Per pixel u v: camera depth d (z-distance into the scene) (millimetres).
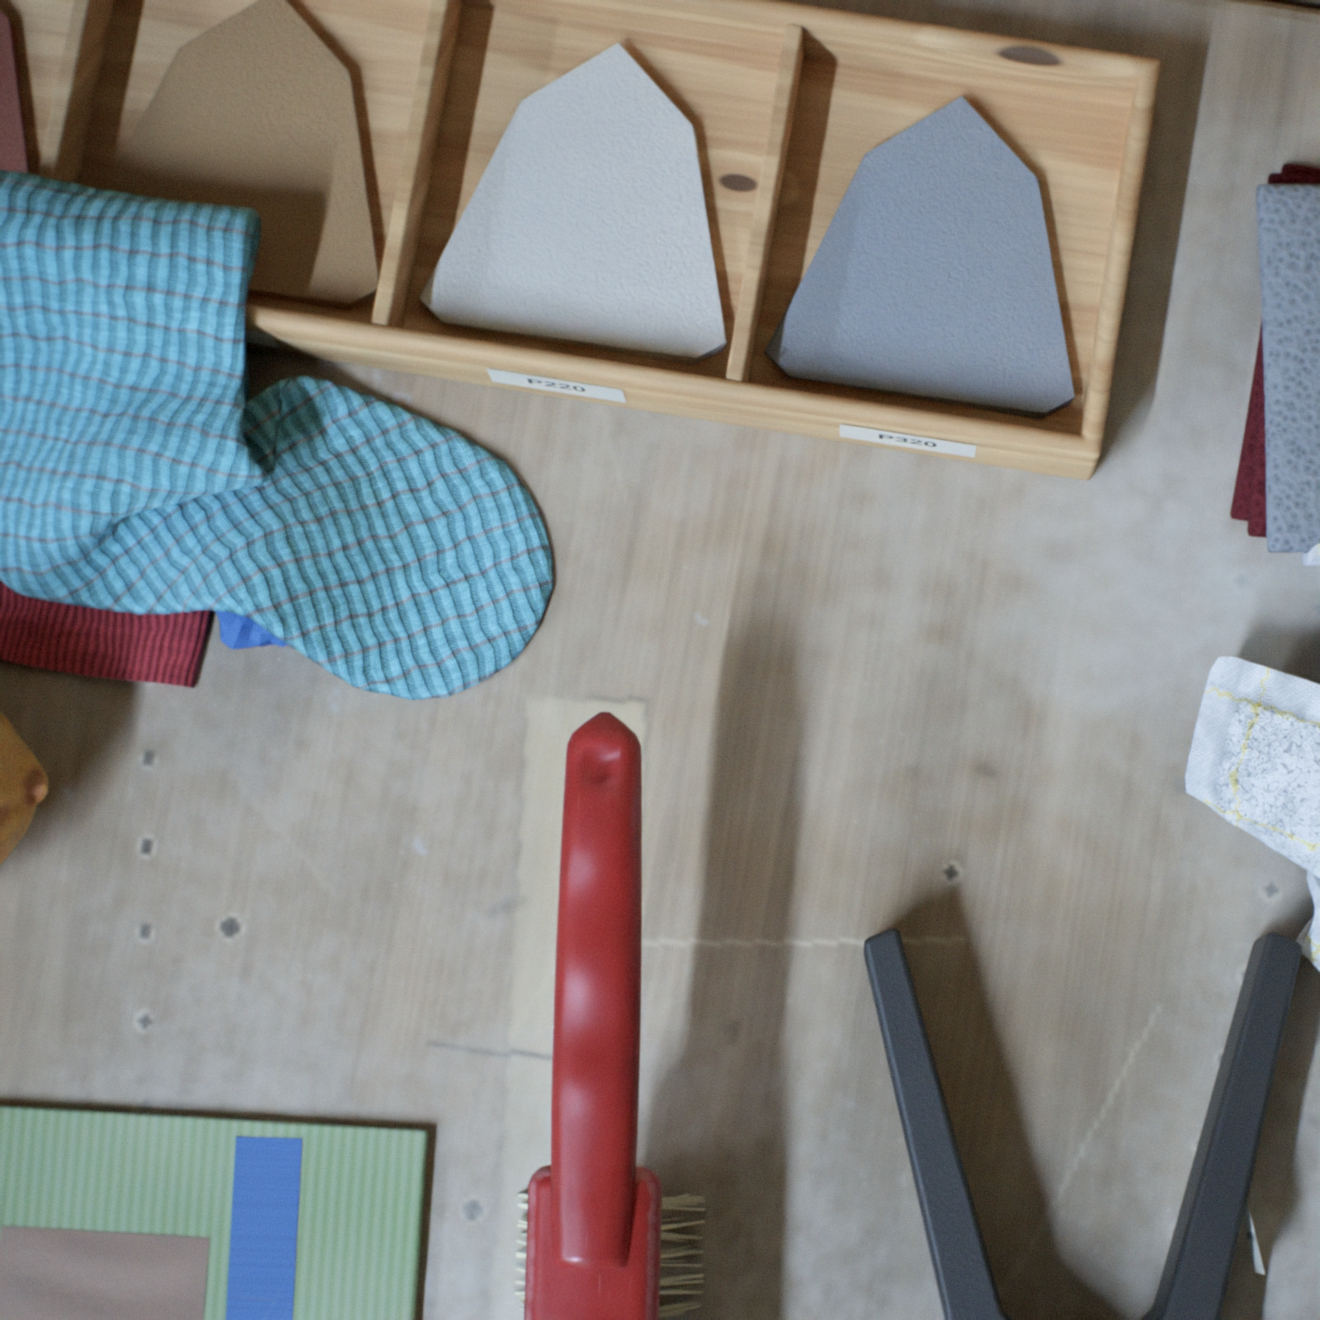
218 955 807
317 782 812
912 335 815
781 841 809
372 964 806
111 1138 796
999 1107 800
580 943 732
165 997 805
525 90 830
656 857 809
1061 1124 799
